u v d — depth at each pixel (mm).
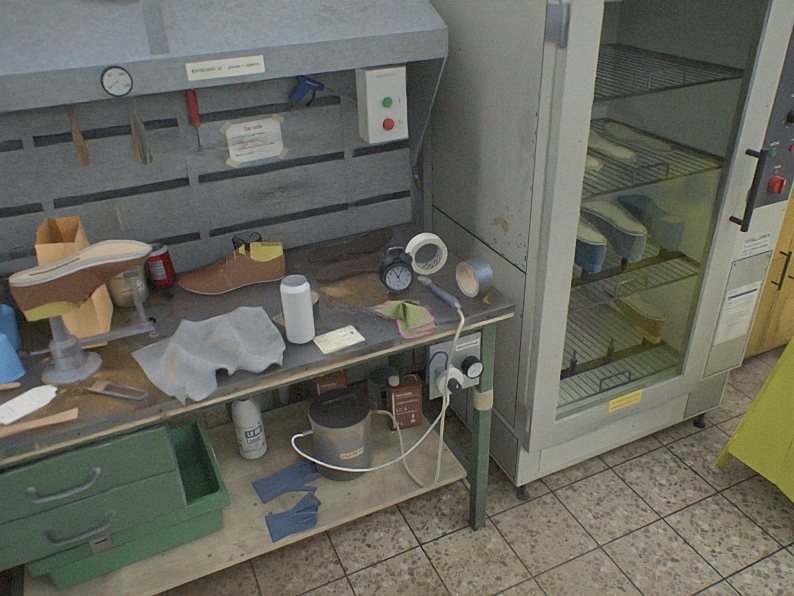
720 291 2060
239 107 1737
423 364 2742
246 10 1544
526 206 1703
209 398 1418
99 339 1474
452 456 2109
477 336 1714
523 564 1999
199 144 1705
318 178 1923
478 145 1850
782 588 1902
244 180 1832
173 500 1542
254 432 2074
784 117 1820
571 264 1728
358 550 2061
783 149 1880
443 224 2176
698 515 2137
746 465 2319
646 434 2330
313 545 2083
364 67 1634
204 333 1598
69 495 1418
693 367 2190
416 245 1772
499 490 2255
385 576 1977
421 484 1988
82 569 1718
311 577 1982
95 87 1365
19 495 1367
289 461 2113
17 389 1433
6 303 1626
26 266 1596
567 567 1985
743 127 1766
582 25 1412
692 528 2094
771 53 1685
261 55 1473
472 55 1767
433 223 2246
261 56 1474
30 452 1302
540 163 1604
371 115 1650
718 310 2109
